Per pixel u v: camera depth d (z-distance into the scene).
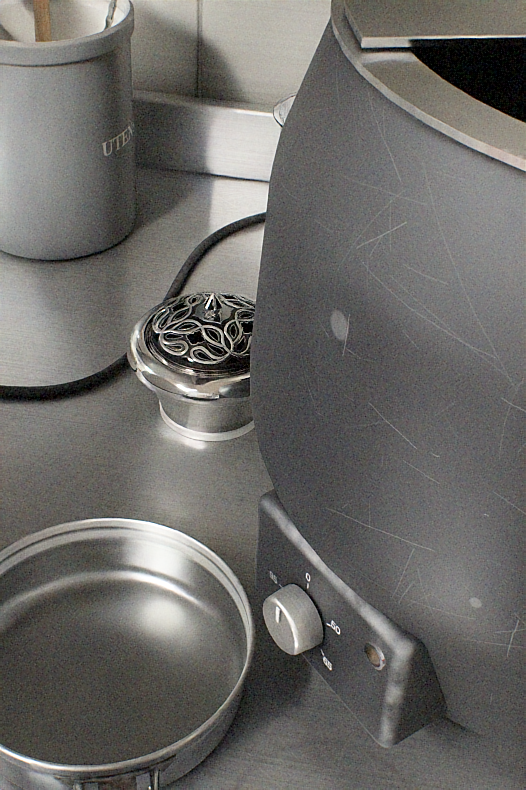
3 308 0.749
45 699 0.513
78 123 0.734
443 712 0.468
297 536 0.458
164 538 0.552
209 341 0.618
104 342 0.724
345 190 0.369
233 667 0.529
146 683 0.522
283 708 0.515
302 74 0.859
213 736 0.480
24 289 0.767
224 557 0.585
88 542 0.557
